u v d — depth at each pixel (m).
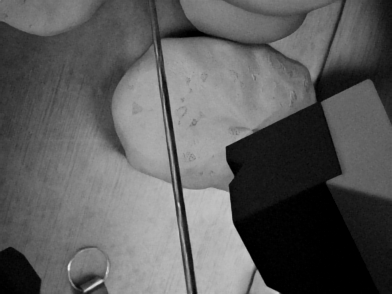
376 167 0.077
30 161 0.552
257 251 0.083
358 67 0.612
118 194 0.588
